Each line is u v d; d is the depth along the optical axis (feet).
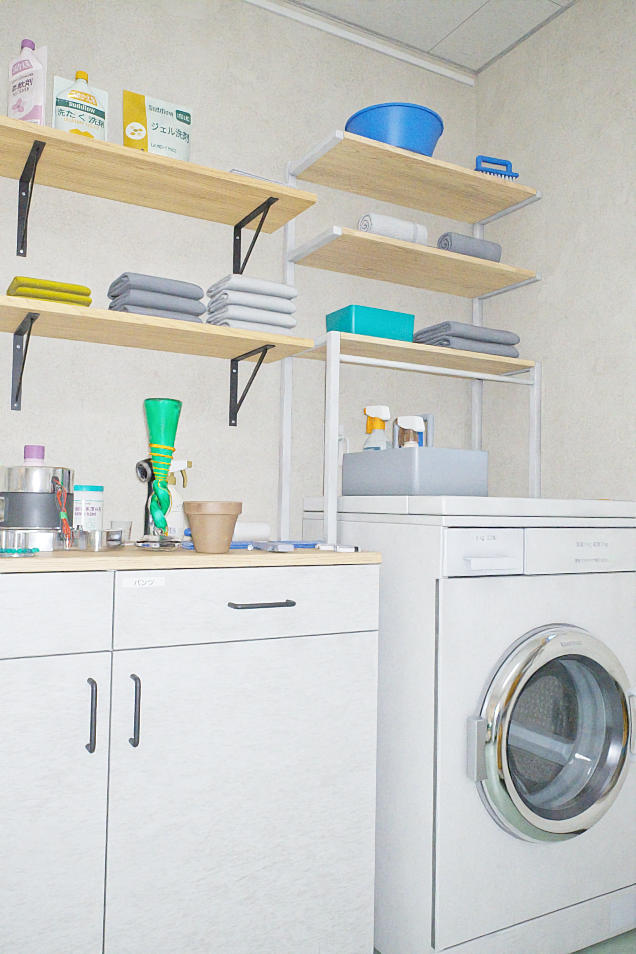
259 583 4.701
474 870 4.940
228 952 4.535
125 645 4.283
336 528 5.956
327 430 5.981
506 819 4.947
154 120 5.838
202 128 6.527
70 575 4.146
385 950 5.264
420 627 5.052
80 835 4.134
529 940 5.167
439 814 4.817
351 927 4.958
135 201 6.128
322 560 4.911
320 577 4.916
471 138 8.024
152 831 4.329
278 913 4.703
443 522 4.892
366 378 7.286
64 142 5.144
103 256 6.078
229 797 4.565
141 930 4.283
